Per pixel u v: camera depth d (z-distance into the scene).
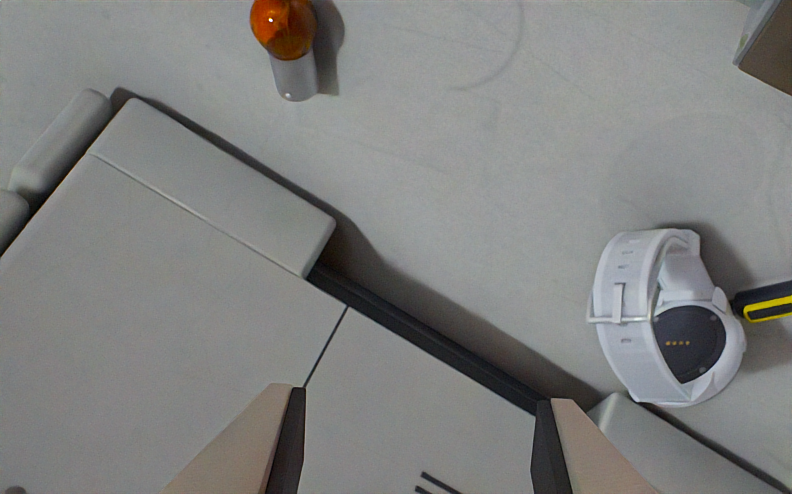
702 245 0.437
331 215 0.491
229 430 0.147
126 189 0.441
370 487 0.435
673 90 0.386
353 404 0.447
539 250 0.468
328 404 0.442
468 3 0.385
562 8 0.375
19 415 0.386
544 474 0.158
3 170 0.539
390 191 0.468
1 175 0.543
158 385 0.413
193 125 0.474
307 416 0.436
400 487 0.441
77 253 0.420
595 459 0.149
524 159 0.431
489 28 0.390
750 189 0.409
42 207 0.424
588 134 0.412
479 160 0.439
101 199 0.434
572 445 0.153
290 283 0.457
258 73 0.440
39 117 0.501
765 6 0.326
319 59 0.425
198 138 0.466
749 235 0.426
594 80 0.393
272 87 0.443
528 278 0.483
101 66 0.464
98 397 0.401
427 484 0.447
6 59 0.478
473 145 0.434
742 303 0.442
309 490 0.423
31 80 0.484
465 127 0.428
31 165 0.429
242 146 0.475
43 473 0.381
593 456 0.150
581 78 0.394
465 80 0.411
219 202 0.458
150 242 0.436
